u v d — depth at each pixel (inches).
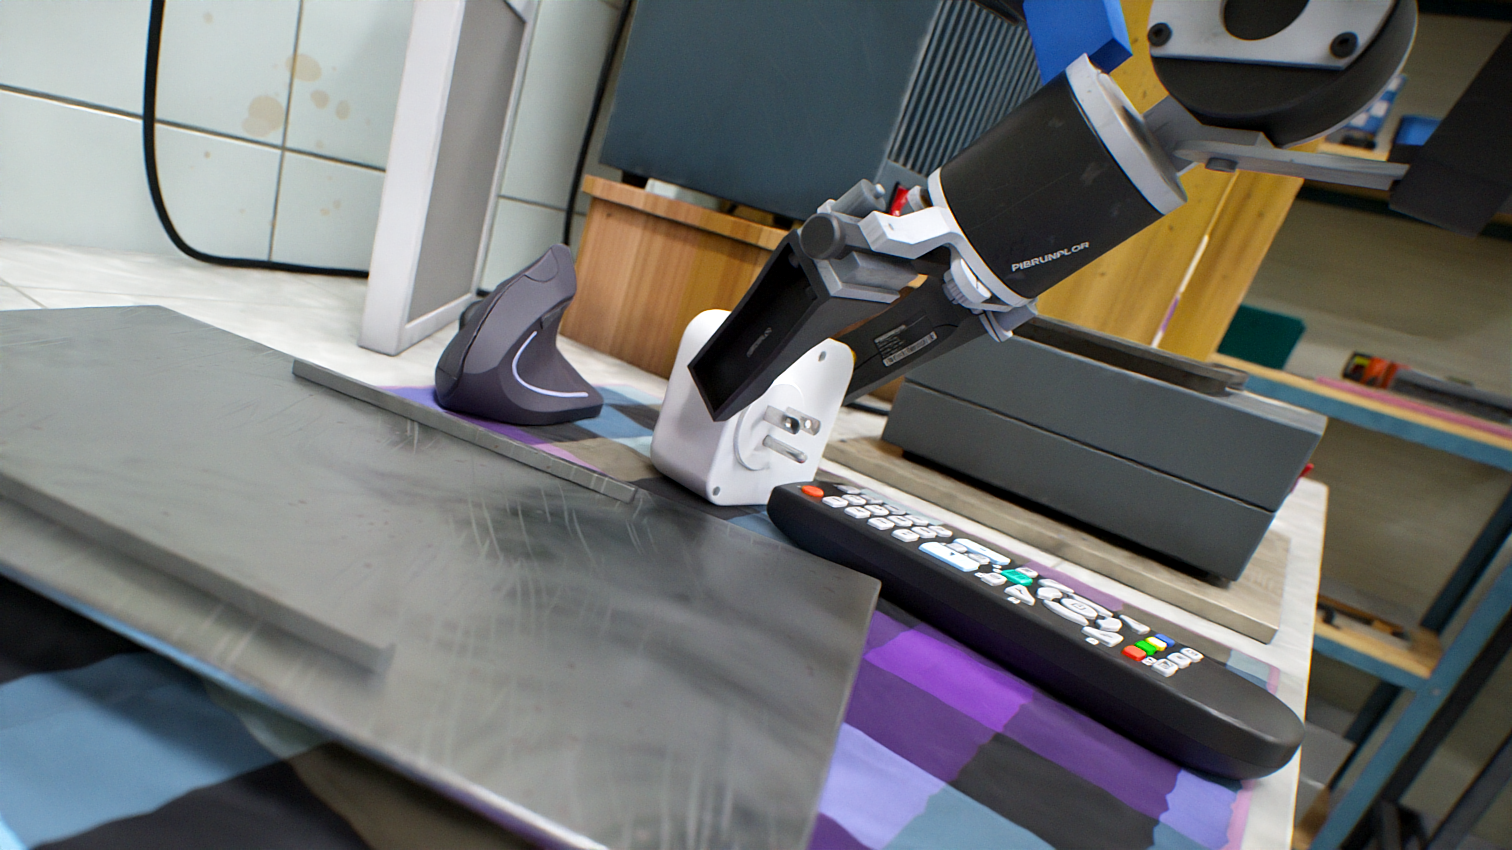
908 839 7.90
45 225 20.43
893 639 11.91
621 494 10.59
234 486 8.19
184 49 20.97
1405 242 72.87
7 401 8.58
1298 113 9.92
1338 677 79.51
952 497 19.20
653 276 24.15
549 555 8.64
